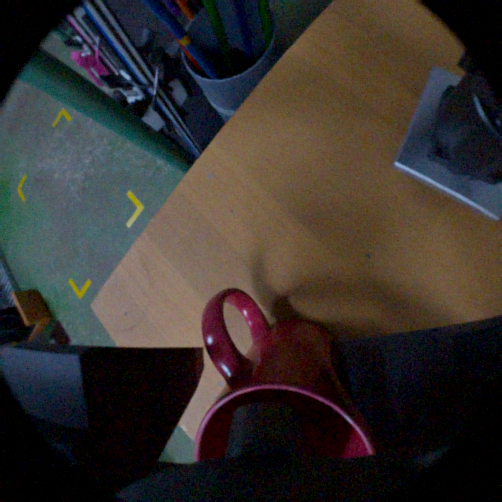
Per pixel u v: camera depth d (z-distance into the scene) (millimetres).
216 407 100
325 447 144
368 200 179
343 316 180
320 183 188
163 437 78
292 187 193
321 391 93
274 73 201
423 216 169
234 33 456
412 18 173
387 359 71
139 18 1183
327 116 189
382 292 174
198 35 418
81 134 1239
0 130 1496
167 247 218
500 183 147
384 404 72
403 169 166
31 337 1208
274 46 362
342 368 102
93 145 1211
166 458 1043
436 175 159
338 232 184
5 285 1324
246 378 105
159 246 221
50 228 1268
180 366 95
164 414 80
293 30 974
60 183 1262
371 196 179
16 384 50
